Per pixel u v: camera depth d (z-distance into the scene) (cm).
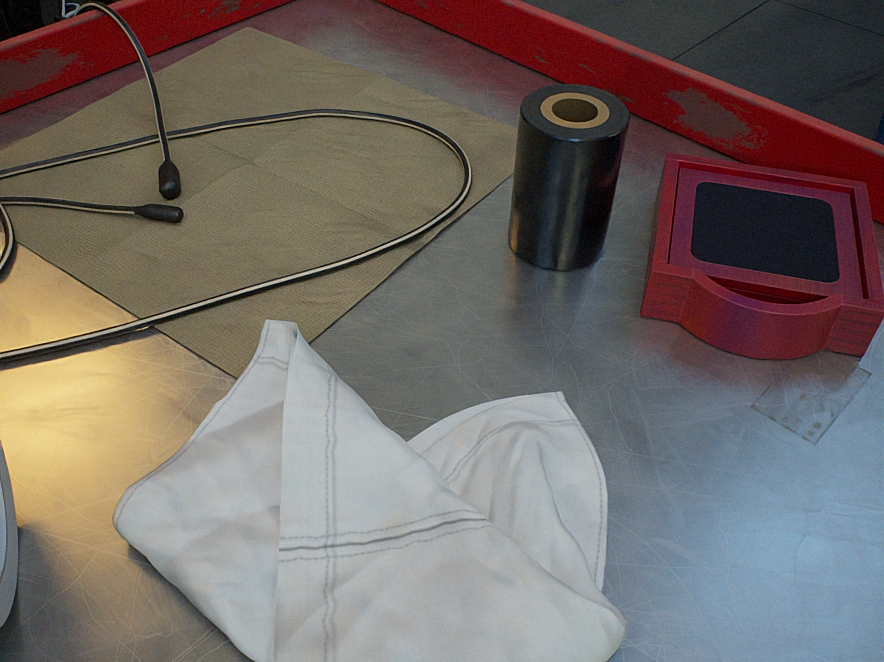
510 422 41.7
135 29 66.9
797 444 42.2
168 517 36.6
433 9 72.7
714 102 58.6
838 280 46.4
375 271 50.6
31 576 36.5
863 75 217.1
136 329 46.7
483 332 47.4
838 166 54.9
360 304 48.9
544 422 42.3
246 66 68.2
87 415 42.8
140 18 66.8
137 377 44.6
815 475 40.9
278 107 63.7
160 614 35.4
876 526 38.9
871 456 41.8
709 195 51.8
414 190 56.5
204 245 52.2
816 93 210.2
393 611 33.9
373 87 65.7
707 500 39.8
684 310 47.3
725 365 45.9
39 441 41.6
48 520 38.5
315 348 46.3
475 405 43.7
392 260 51.3
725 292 45.0
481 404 43.5
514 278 50.7
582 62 64.7
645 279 50.1
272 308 48.3
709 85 58.3
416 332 47.3
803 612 35.9
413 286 50.0
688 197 51.6
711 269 46.9
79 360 45.4
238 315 47.9
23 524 38.3
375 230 53.3
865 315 44.6
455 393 44.2
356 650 32.7
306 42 71.4
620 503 39.6
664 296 47.1
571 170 46.1
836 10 243.9
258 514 38.0
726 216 50.3
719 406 43.9
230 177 56.8
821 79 215.3
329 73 67.6
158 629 34.9
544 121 46.0
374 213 54.7
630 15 239.4
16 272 50.3
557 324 48.0
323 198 55.7
